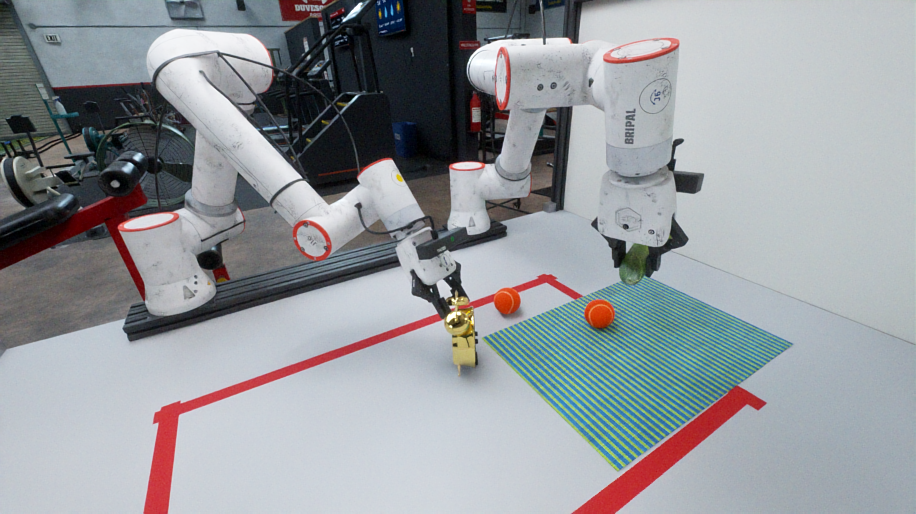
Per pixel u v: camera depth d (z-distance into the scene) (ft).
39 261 10.025
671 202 1.652
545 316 2.988
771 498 1.693
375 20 21.240
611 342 2.680
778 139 2.907
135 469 1.941
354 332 2.908
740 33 2.939
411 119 20.663
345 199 2.520
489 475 1.847
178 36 2.142
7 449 2.071
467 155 16.897
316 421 2.174
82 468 1.955
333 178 15.363
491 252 4.067
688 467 1.841
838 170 2.653
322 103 21.083
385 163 2.381
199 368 2.609
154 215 2.942
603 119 4.237
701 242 3.638
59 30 34.239
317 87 18.596
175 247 2.855
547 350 2.632
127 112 29.620
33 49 33.827
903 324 2.564
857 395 2.182
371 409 2.237
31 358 2.768
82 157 16.803
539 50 1.614
